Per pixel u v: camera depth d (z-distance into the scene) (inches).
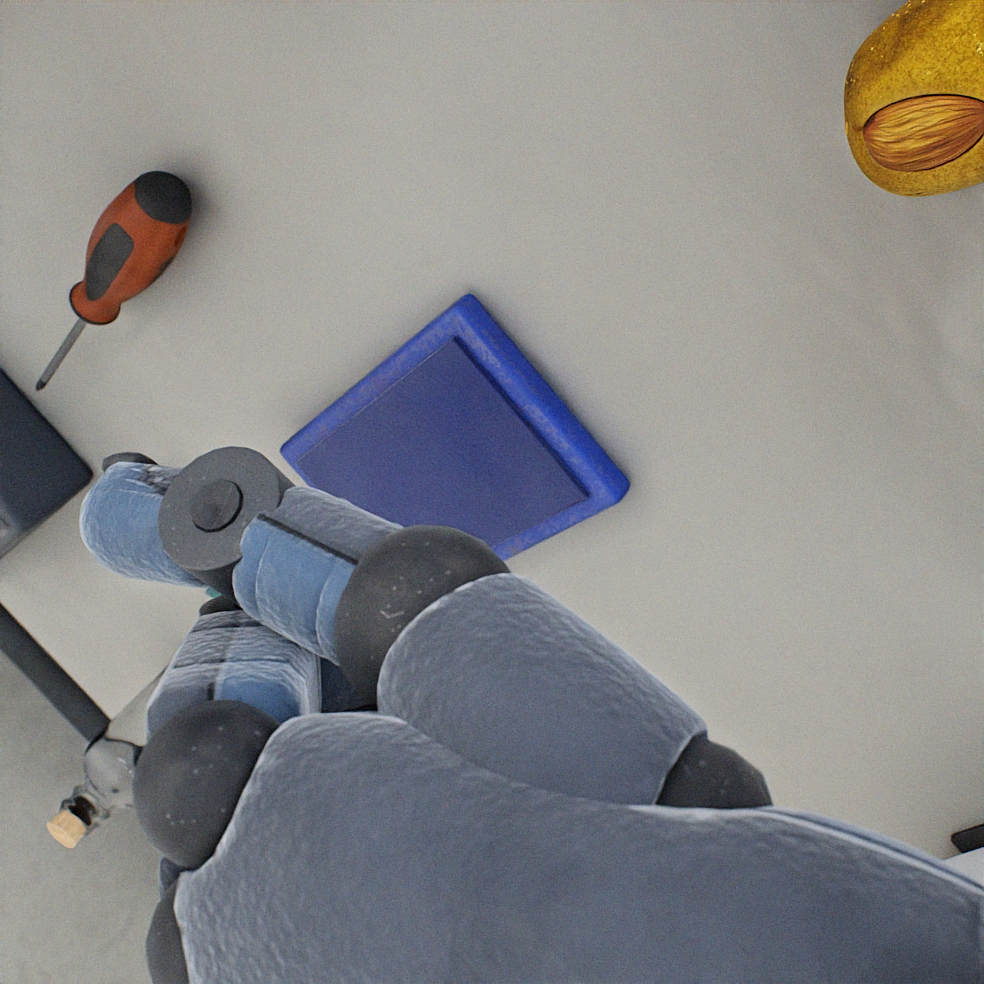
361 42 11.94
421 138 12.27
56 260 16.73
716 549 13.62
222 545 5.47
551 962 3.84
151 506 5.73
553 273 12.45
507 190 12.11
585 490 13.43
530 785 4.24
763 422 12.22
